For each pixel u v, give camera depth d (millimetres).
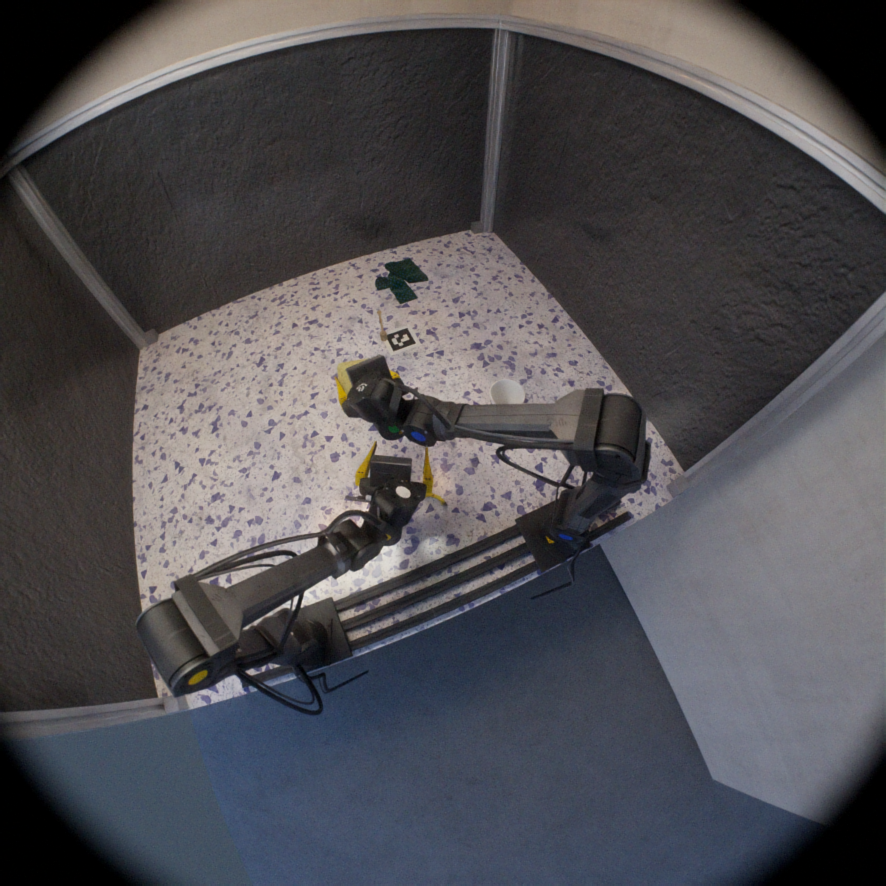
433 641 1376
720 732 978
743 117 372
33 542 448
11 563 384
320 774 1121
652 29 429
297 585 411
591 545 786
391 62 705
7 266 465
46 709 336
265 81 630
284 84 657
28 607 389
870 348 376
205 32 495
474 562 772
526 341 1048
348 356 1018
